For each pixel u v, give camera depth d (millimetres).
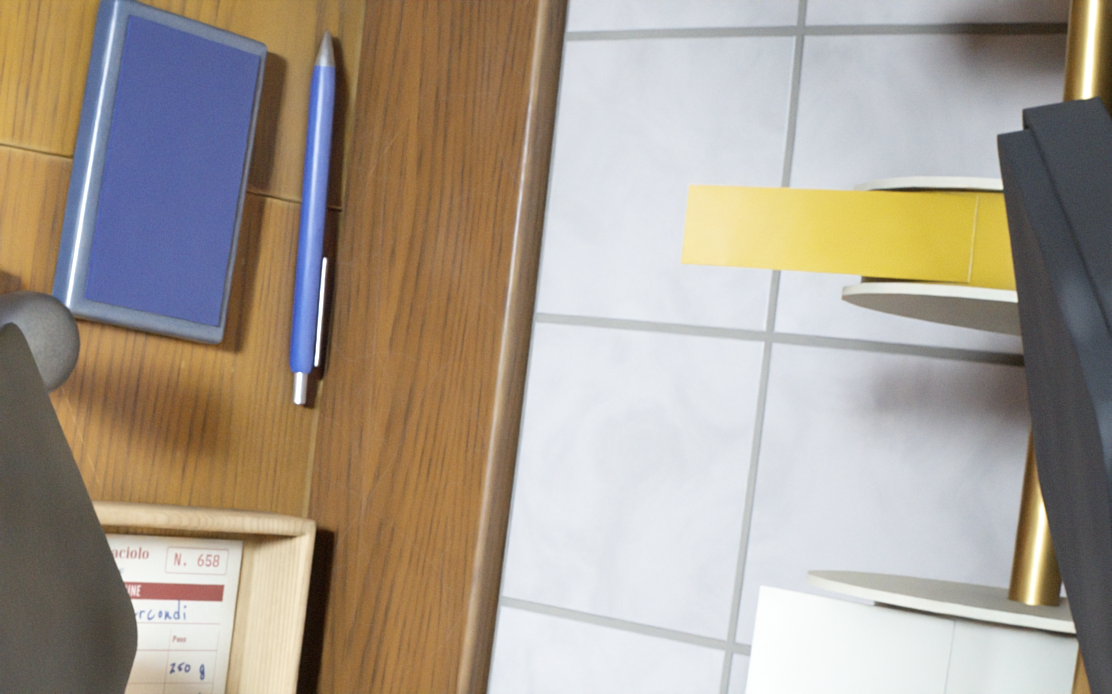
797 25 661
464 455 751
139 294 726
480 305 747
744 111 677
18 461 148
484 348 745
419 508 766
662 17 702
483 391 745
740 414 676
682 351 694
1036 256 119
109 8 707
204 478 775
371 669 781
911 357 629
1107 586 110
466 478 750
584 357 724
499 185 742
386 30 786
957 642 429
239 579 786
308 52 781
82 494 159
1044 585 447
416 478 768
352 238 796
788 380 662
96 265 712
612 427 715
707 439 685
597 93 723
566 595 727
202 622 775
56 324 629
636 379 708
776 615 462
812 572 467
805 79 659
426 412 765
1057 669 419
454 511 753
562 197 734
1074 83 441
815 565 653
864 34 642
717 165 684
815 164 656
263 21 764
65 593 153
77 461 736
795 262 447
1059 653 418
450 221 759
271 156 775
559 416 732
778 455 664
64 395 728
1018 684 421
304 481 808
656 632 698
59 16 704
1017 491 600
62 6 705
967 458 613
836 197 440
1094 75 438
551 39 734
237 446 784
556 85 739
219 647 782
